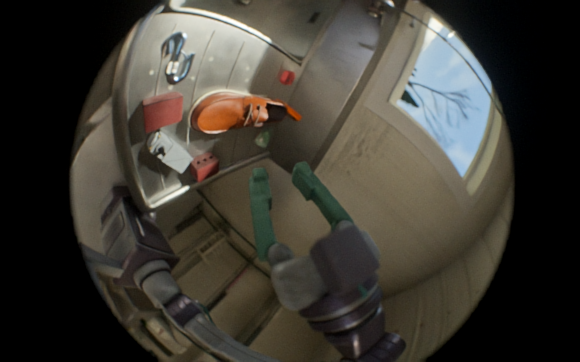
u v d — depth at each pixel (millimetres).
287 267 76
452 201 348
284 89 457
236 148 466
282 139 626
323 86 449
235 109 273
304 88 485
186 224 1218
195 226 1366
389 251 617
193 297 770
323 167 639
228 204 1181
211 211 1473
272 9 283
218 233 1109
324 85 445
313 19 279
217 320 702
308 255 86
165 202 269
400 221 536
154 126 137
